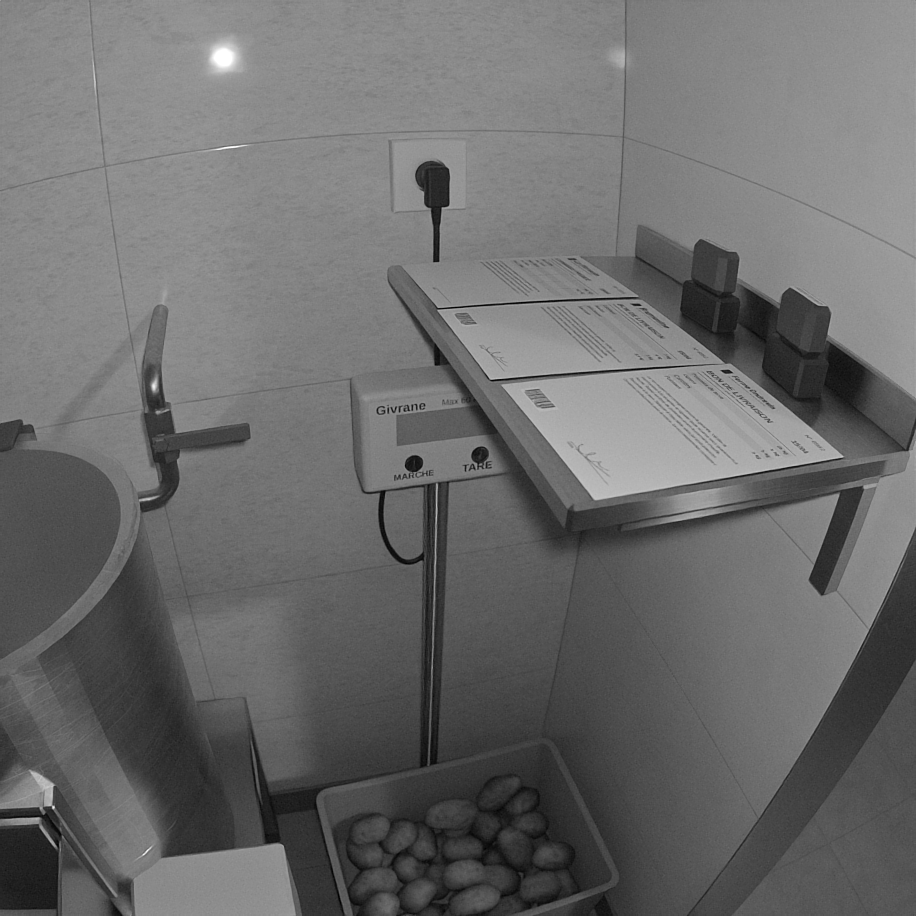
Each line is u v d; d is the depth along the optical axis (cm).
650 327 61.1
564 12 66.3
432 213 75.1
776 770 66.4
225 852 71.1
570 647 122.9
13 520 79.0
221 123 68.1
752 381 52.7
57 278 73.8
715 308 59.4
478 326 60.9
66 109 62.9
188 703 74.4
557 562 115.1
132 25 59.2
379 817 115.0
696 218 67.3
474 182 77.6
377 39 65.7
